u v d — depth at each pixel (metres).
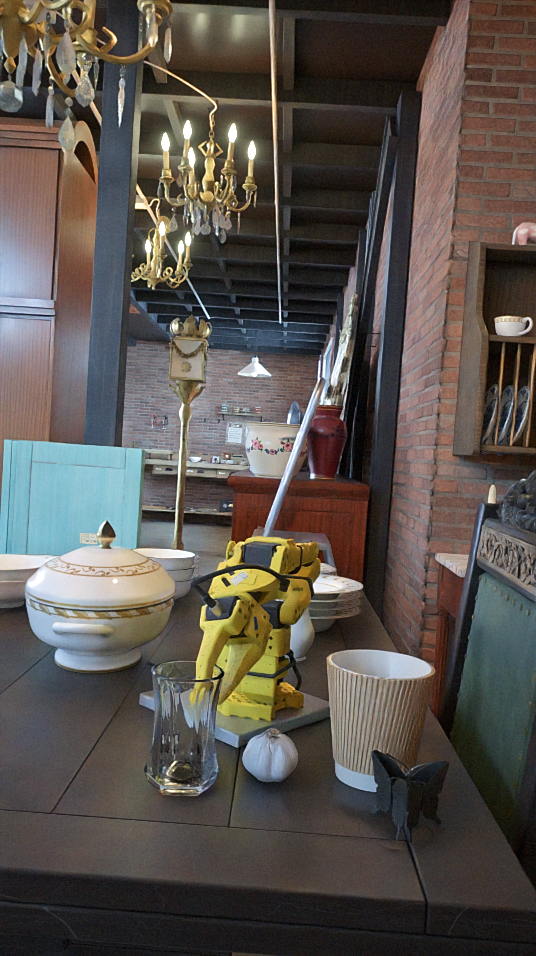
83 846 0.576
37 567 1.340
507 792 0.784
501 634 0.901
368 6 2.367
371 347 4.005
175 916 0.539
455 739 1.030
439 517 2.169
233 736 0.788
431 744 0.832
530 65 2.107
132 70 2.330
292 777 0.724
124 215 2.349
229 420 10.808
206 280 6.711
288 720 0.841
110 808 0.639
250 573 0.770
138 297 7.356
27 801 0.642
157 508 10.393
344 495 2.789
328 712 0.892
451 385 2.154
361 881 0.553
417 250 2.707
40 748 0.752
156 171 4.128
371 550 2.917
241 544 0.803
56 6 1.097
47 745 0.761
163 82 2.998
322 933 0.536
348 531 2.802
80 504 1.964
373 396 3.775
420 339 2.516
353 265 5.459
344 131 3.465
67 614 0.946
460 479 2.165
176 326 3.157
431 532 2.173
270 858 0.576
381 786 0.652
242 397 10.791
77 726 0.816
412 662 0.762
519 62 2.109
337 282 6.079
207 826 0.618
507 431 2.085
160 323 8.609
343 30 2.651
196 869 0.555
